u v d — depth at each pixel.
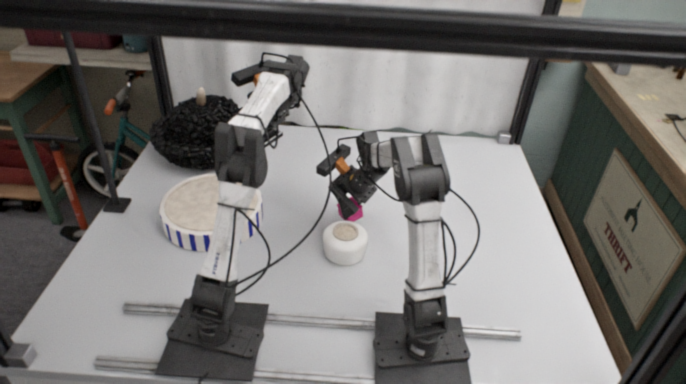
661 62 0.566
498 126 1.840
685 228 1.651
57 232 2.610
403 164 0.919
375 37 0.568
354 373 1.042
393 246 1.358
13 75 2.361
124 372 1.022
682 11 2.312
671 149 1.739
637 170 1.965
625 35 0.550
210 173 1.597
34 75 2.370
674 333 0.843
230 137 0.984
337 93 1.800
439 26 0.555
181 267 1.263
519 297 1.229
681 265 1.657
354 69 1.728
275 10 0.555
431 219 0.937
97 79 2.687
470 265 1.311
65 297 1.172
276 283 1.233
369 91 1.768
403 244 1.366
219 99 1.646
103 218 1.401
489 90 1.766
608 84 2.182
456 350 1.055
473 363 1.073
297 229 1.397
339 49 1.701
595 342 1.130
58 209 2.628
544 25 0.549
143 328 1.111
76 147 2.968
